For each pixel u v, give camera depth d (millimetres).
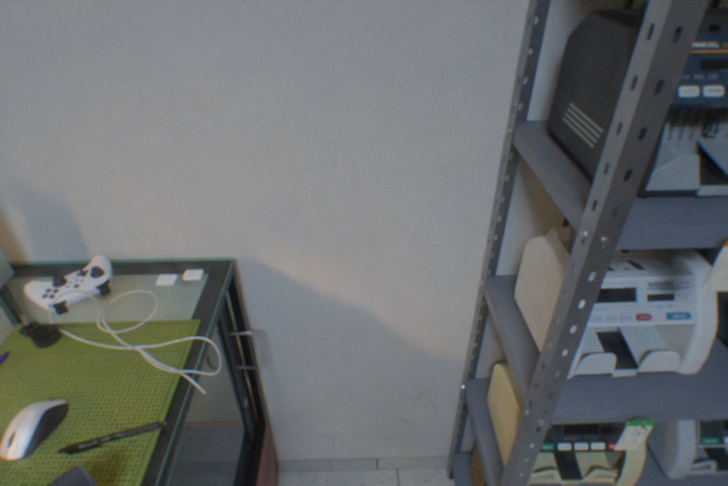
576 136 697
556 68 841
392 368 1303
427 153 930
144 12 771
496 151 932
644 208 616
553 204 1007
